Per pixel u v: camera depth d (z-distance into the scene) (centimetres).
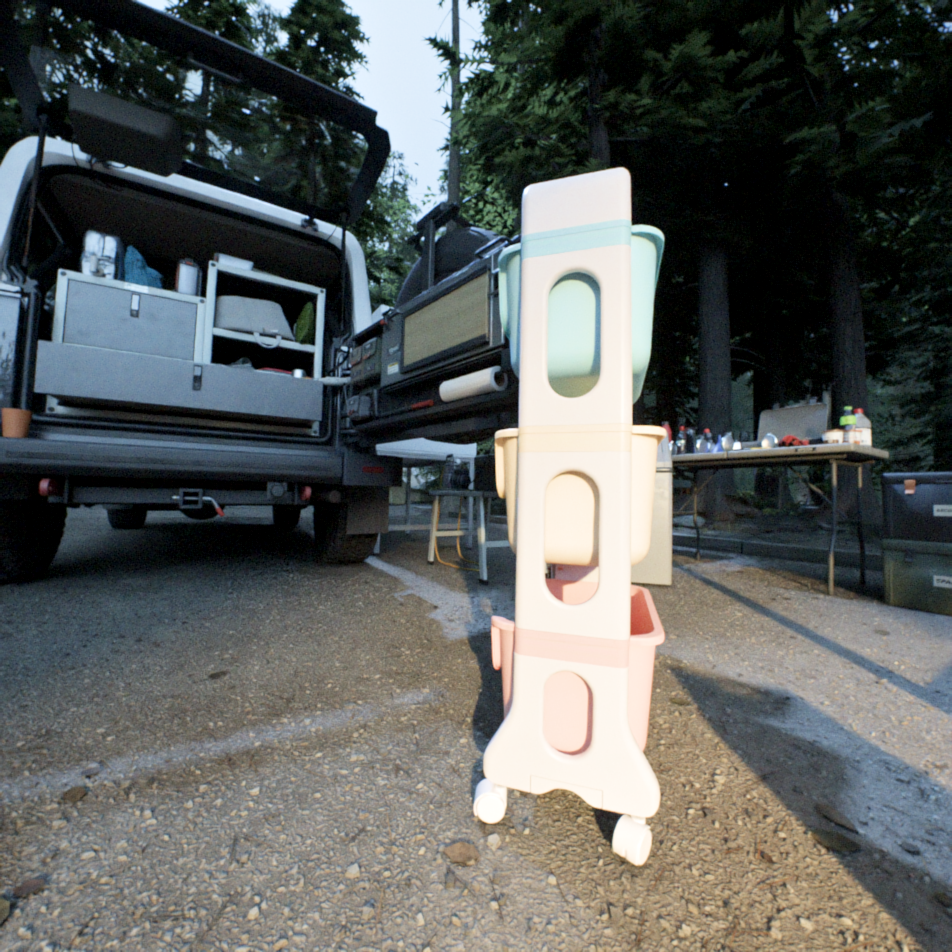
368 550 251.4
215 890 45.4
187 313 177.4
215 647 119.0
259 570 234.7
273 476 172.2
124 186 163.9
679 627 148.0
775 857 51.3
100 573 211.5
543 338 58.7
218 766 67.3
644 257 58.4
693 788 64.8
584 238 57.5
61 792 58.8
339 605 167.6
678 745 76.3
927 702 90.9
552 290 61.2
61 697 86.2
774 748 75.2
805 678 105.4
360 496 226.1
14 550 166.8
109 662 105.2
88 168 155.8
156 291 171.4
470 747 75.4
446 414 133.5
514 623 60.3
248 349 206.1
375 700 91.8
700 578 239.3
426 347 130.3
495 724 83.1
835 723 83.5
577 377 63.3
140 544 322.2
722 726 83.0
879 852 51.3
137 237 204.7
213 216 189.0
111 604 157.2
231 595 178.0
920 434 392.6
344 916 43.3
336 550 241.2
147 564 240.3
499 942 41.1
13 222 142.3
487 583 213.9
